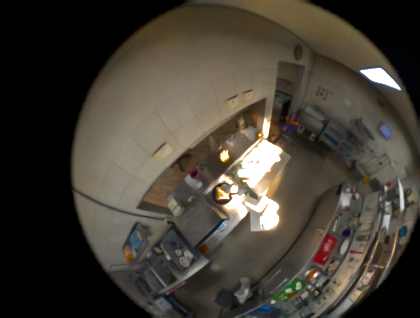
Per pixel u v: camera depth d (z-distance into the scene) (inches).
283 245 60.93
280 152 61.12
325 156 98.80
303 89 72.84
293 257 43.42
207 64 13.79
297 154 100.36
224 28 6.65
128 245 11.18
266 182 52.34
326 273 22.32
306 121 92.77
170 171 94.68
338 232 33.31
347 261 19.06
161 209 30.64
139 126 11.26
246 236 66.31
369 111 37.17
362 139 62.42
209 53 11.55
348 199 42.87
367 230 20.38
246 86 27.83
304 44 22.86
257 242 63.66
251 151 61.94
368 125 46.83
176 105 16.10
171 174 92.85
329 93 63.42
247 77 25.00
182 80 12.93
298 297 16.46
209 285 40.76
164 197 80.19
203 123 25.90
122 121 7.05
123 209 12.09
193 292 32.24
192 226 32.03
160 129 16.25
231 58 16.05
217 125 30.63
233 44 12.33
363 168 73.87
